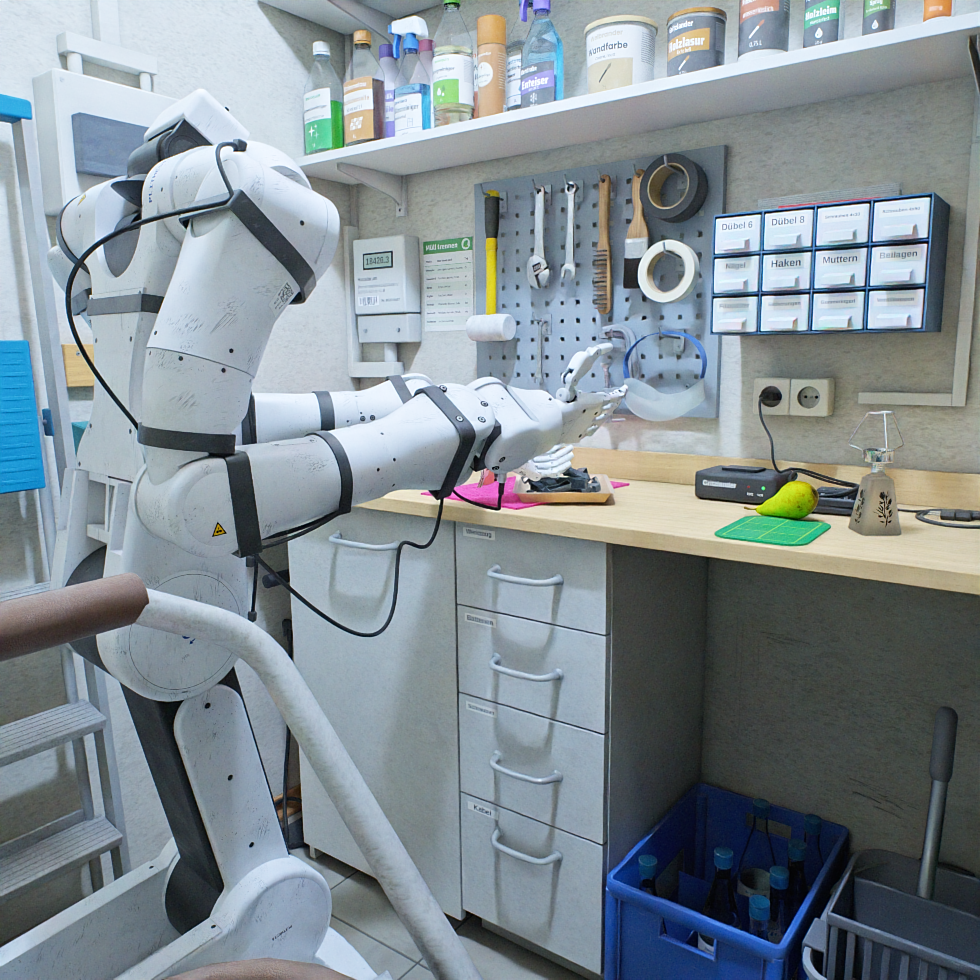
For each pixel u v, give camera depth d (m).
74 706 1.540
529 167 1.792
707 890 1.619
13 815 1.560
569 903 1.465
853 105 1.402
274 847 1.044
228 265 0.699
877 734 1.523
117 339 0.893
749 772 1.684
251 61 1.831
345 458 0.808
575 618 1.373
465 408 0.908
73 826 1.561
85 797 1.573
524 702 1.462
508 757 1.502
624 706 1.419
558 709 1.420
